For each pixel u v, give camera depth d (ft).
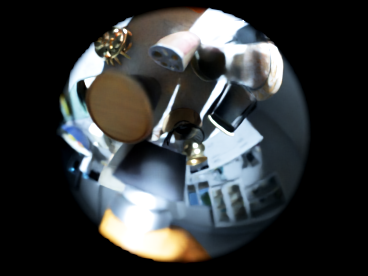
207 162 4.671
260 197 1.336
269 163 2.173
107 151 0.989
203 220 3.244
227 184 3.452
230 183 3.335
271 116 2.581
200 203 4.986
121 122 0.211
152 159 0.301
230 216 1.823
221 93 0.566
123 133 0.255
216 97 0.601
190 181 6.996
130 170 0.207
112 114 0.173
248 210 1.316
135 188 0.164
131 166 0.222
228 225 1.353
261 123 3.510
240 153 3.098
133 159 0.251
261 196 1.341
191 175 5.105
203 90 0.538
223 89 0.532
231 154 3.586
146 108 0.194
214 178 5.194
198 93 0.558
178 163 0.346
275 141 2.186
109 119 0.181
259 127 3.621
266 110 2.896
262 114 3.502
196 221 3.521
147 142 0.370
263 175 2.207
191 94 0.560
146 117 0.226
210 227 2.316
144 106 0.192
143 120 0.232
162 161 0.317
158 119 0.708
